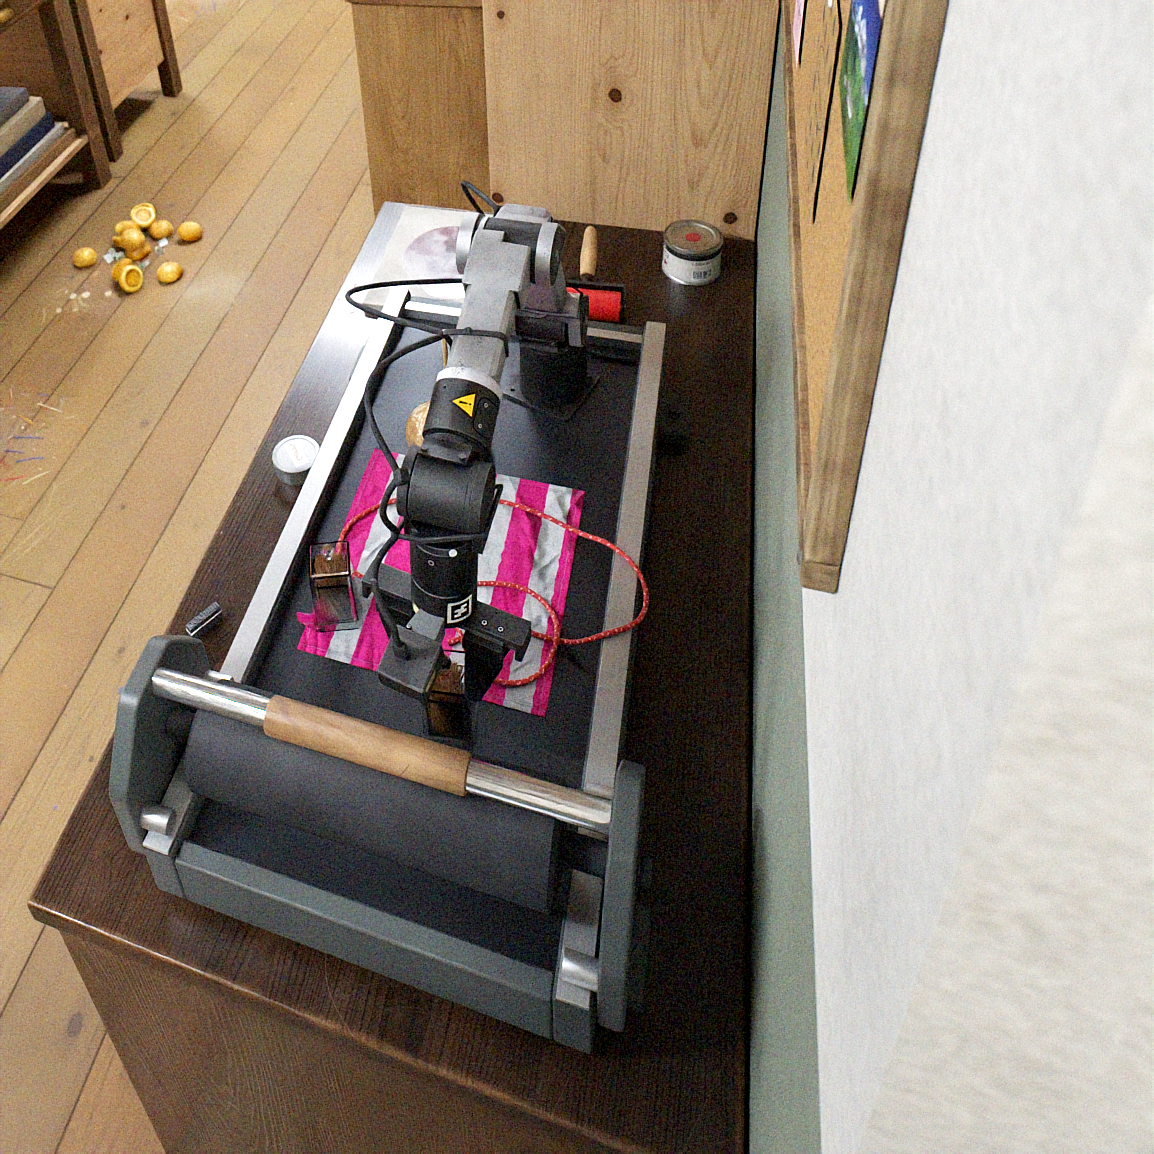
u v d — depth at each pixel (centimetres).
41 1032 151.6
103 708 192.9
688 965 86.1
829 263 58.8
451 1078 81.8
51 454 249.0
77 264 311.7
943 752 31.7
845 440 50.0
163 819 89.6
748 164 159.8
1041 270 26.0
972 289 32.5
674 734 102.0
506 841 79.4
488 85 168.7
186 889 91.5
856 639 48.3
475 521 82.5
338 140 358.9
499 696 99.6
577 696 98.8
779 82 138.8
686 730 102.2
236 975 89.2
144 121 387.3
